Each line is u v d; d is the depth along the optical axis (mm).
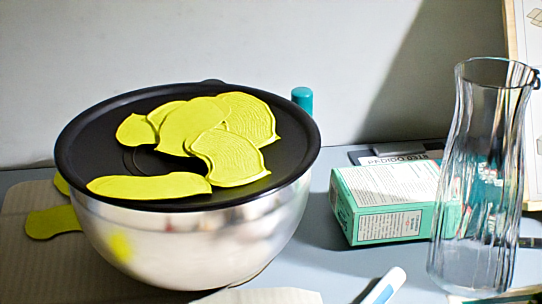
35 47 867
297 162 688
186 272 659
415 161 849
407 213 770
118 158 713
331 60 925
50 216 830
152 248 643
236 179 670
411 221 775
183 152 714
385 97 958
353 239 772
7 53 865
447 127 990
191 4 869
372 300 692
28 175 914
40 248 786
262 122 754
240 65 911
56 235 805
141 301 716
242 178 671
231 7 877
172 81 908
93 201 650
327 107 953
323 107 952
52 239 799
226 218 635
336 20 902
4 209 847
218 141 722
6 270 756
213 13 878
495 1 919
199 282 675
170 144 724
